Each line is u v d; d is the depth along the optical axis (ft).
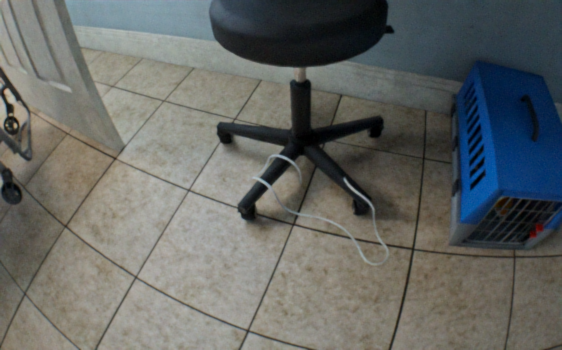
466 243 2.101
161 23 4.064
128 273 2.023
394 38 3.164
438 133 3.231
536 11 2.382
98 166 2.920
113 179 2.802
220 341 1.651
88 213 2.441
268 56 1.645
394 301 1.880
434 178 2.774
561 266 1.701
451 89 3.241
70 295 1.704
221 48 3.951
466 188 2.071
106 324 1.584
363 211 2.441
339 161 3.014
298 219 2.531
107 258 2.103
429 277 1.999
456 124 2.712
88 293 1.776
